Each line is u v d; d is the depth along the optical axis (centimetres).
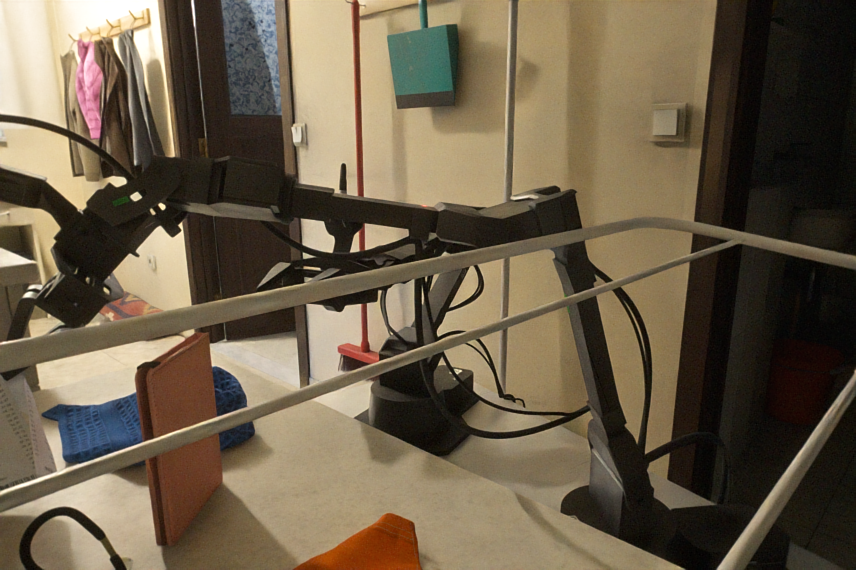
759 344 204.1
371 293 76.9
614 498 63.1
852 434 225.5
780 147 235.4
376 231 217.0
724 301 142.3
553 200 52.4
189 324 21.3
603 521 65.4
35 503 53.0
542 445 99.2
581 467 92.3
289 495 53.9
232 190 49.6
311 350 260.6
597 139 152.8
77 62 364.0
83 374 291.3
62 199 49.6
